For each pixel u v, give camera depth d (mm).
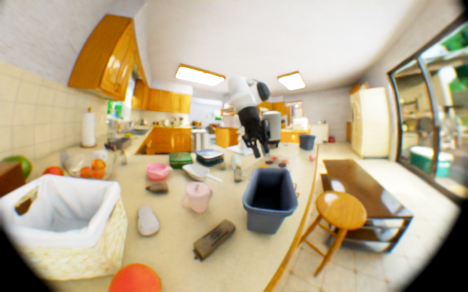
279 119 927
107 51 313
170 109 2889
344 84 2080
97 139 390
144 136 1036
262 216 113
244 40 1292
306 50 1219
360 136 875
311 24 695
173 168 443
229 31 1119
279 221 93
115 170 218
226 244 77
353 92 1649
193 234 96
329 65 1395
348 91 2034
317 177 975
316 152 540
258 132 283
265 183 269
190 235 91
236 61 1925
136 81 1698
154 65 1801
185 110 3227
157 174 289
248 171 489
